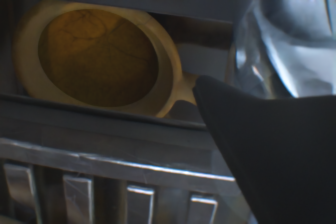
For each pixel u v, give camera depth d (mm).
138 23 674
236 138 53
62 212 538
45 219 553
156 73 731
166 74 711
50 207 537
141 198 387
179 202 491
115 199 507
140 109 760
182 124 436
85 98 790
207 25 730
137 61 776
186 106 824
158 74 725
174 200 491
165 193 487
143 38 750
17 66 737
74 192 398
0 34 771
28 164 398
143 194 383
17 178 402
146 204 390
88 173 386
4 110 446
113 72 797
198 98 76
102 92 796
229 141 54
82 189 394
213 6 361
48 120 439
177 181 372
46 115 443
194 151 379
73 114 445
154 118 438
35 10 674
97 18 747
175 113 837
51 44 768
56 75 780
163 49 682
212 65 768
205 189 372
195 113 829
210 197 376
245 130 52
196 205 380
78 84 796
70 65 799
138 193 384
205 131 435
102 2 377
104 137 389
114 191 500
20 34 701
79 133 391
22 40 715
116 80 800
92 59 792
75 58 795
